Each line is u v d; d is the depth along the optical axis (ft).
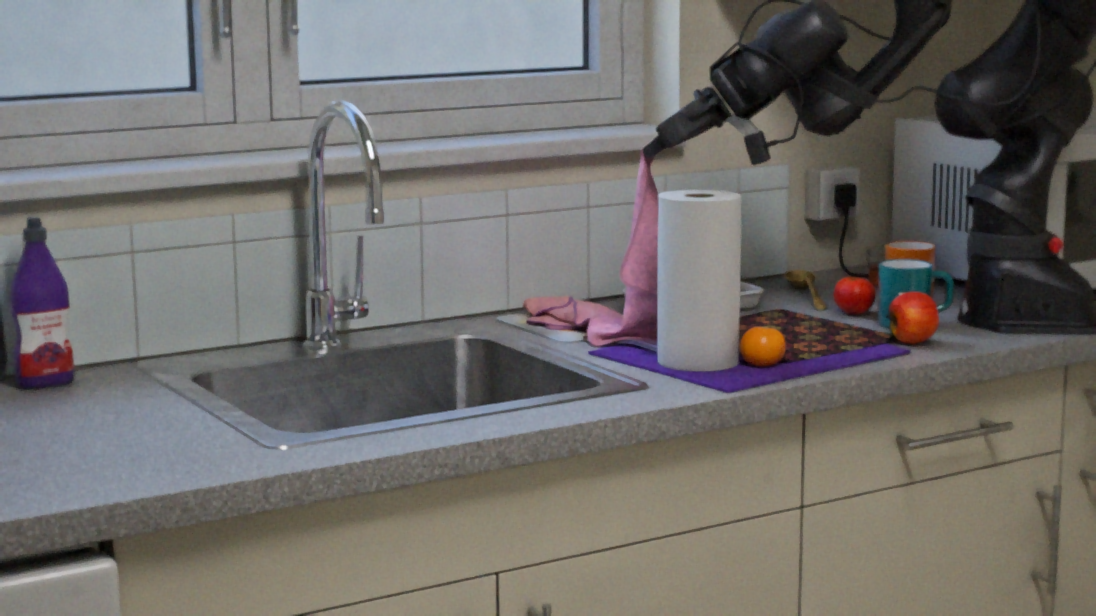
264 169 8.195
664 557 7.500
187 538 6.351
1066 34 8.020
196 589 6.403
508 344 8.357
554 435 6.940
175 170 7.977
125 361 8.099
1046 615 8.835
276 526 6.527
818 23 7.787
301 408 8.153
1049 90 8.428
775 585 7.854
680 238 7.651
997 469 8.465
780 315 8.943
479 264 8.971
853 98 8.037
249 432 6.853
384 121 8.942
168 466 6.458
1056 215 9.083
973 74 8.326
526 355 8.204
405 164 8.568
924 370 7.918
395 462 6.591
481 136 9.139
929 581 8.356
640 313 8.209
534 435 6.892
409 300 8.798
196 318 8.232
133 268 8.039
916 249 9.049
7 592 5.903
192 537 6.360
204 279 8.219
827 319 8.838
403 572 6.844
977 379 8.103
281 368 8.081
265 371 8.042
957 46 10.425
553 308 8.770
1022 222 8.492
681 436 7.434
